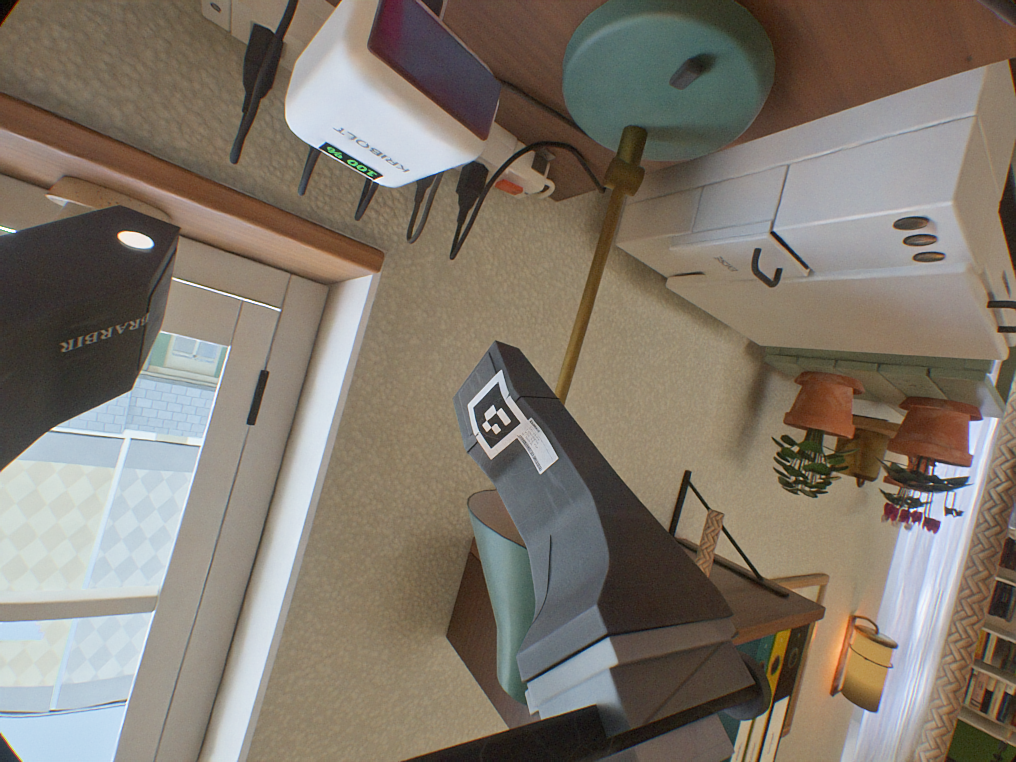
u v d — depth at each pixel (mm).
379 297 484
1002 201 442
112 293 62
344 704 531
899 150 348
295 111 189
